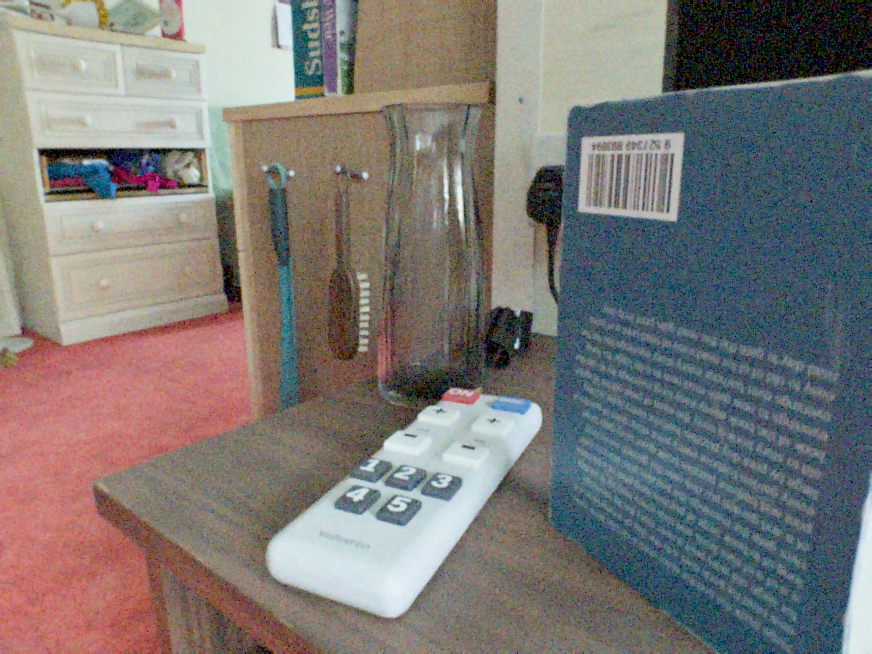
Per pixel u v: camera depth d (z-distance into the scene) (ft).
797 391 0.590
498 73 2.051
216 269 9.923
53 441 5.407
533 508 1.024
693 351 0.694
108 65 8.195
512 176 2.092
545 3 1.911
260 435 1.300
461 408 1.256
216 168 10.153
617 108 0.751
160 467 1.163
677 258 0.698
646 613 0.783
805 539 0.598
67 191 9.416
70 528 4.110
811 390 0.577
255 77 11.767
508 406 1.239
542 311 2.129
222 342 8.400
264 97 11.986
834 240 0.542
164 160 9.628
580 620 0.773
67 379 6.969
